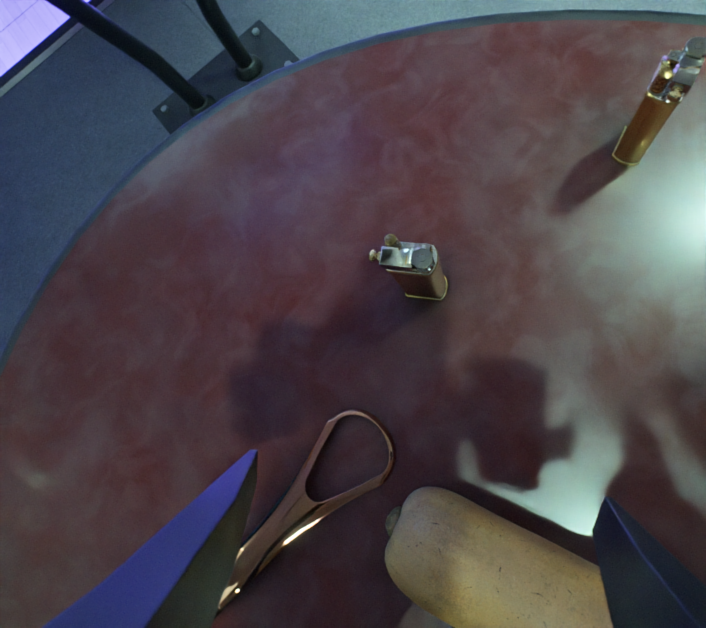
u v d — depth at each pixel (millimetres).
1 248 1039
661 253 264
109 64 1111
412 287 257
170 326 314
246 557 259
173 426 297
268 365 294
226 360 300
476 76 315
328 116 330
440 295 271
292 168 326
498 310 274
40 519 299
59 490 301
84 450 305
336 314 293
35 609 285
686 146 276
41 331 334
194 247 326
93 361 320
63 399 317
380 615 248
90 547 288
